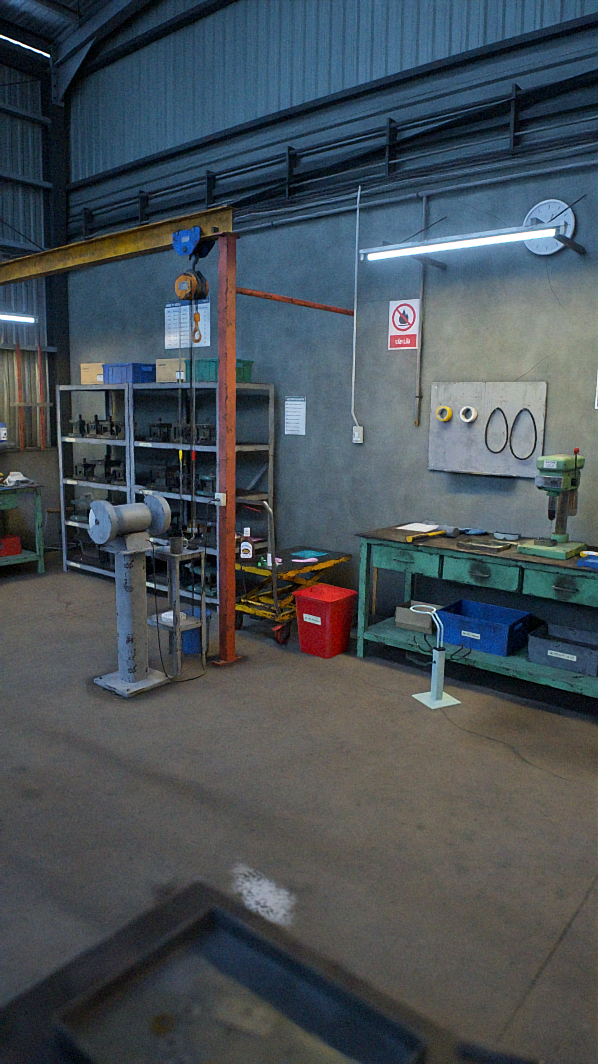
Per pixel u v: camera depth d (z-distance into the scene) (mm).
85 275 7093
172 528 6058
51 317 7413
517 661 4016
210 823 2696
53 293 7357
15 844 2527
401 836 2630
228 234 3963
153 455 6759
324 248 5189
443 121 4541
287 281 5451
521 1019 1804
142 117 6425
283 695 3939
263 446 5589
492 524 4629
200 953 1059
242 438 5977
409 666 4416
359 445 5223
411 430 4926
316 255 5244
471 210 4430
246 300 5747
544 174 4109
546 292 4202
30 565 7030
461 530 4478
